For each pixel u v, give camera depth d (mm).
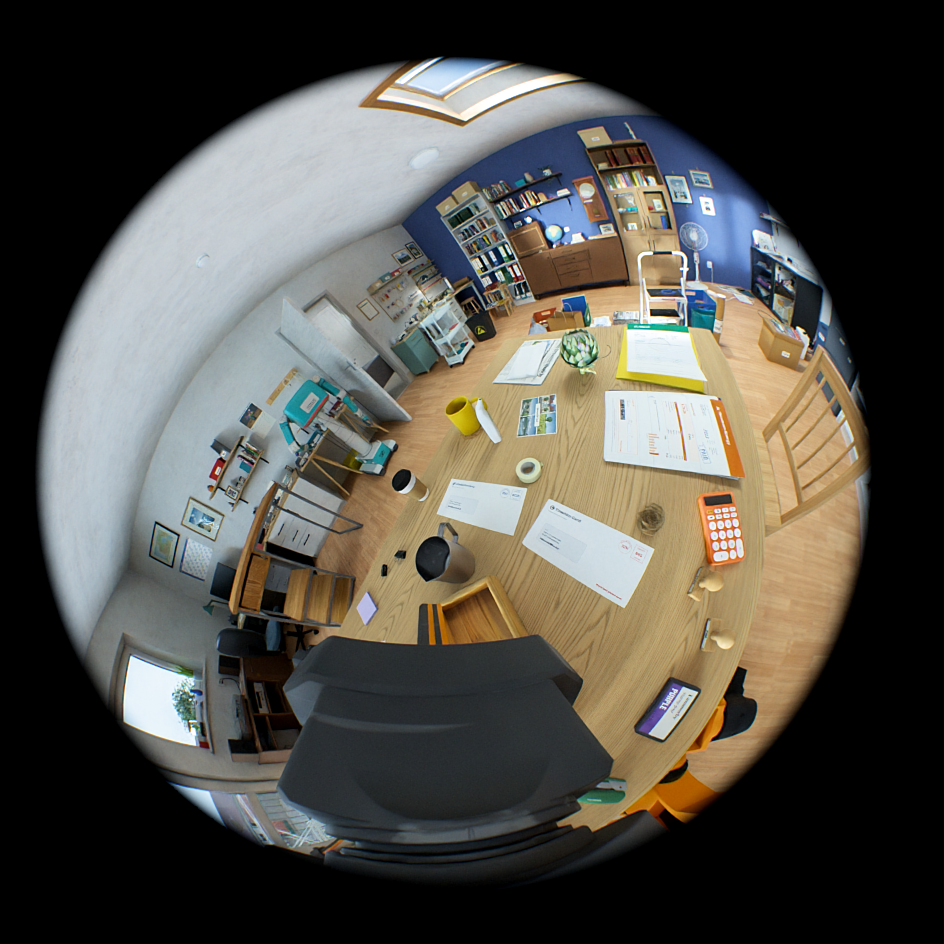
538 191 1063
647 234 784
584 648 220
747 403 466
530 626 285
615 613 222
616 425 359
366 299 2363
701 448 225
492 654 61
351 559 1834
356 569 1718
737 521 138
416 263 2688
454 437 652
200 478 1385
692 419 252
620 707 131
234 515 1764
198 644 801
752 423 432
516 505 418
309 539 2135
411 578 469
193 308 511
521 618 300
